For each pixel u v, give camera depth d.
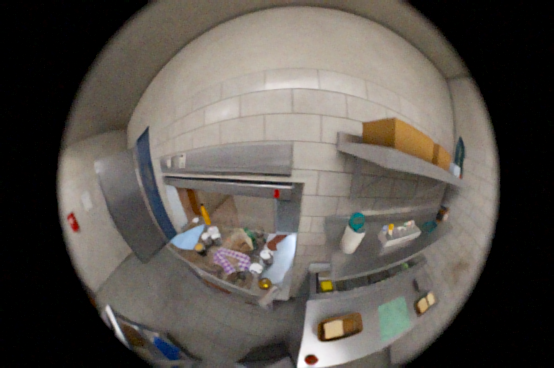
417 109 0.174
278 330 0.513
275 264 0.635
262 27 0.177
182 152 0.485
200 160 0.469
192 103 0.376
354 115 0.304
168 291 0.568
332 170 0.393
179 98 0.369
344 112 0.310
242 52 0.258
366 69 0.203
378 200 0.391
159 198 0.822
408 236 0.228
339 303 0.351
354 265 0.245
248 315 0.684
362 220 0.287
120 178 0.523
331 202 0.437
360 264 0.241
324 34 0.163
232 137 0.414
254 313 0.722
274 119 0.366
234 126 0.397
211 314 0.565
